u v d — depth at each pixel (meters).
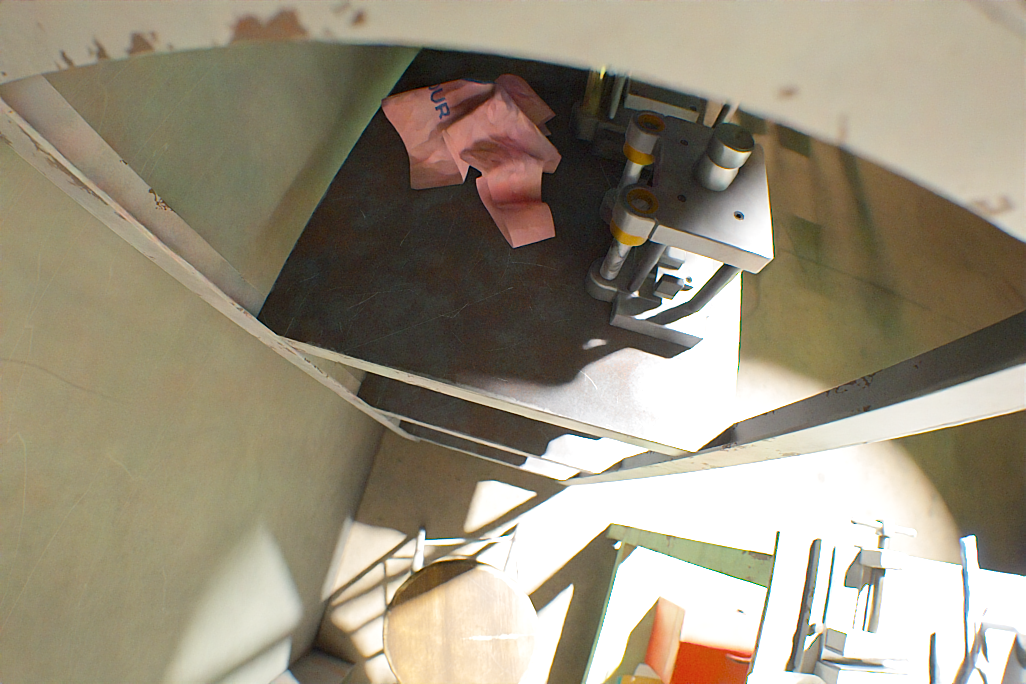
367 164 0.532
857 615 0.362
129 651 0.396
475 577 0.678
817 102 0.065
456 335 0.440
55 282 0.259
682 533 1.187
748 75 0.067
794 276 1.480
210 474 0.530
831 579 0.378
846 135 0.068
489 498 1.254
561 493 1.250
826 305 1.432
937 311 1.406
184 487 0.479
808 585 0.393
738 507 1.201
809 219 1.580
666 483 1.243
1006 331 0.123
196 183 0.380
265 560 0.735
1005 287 1.442
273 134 0.469
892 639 0.314
